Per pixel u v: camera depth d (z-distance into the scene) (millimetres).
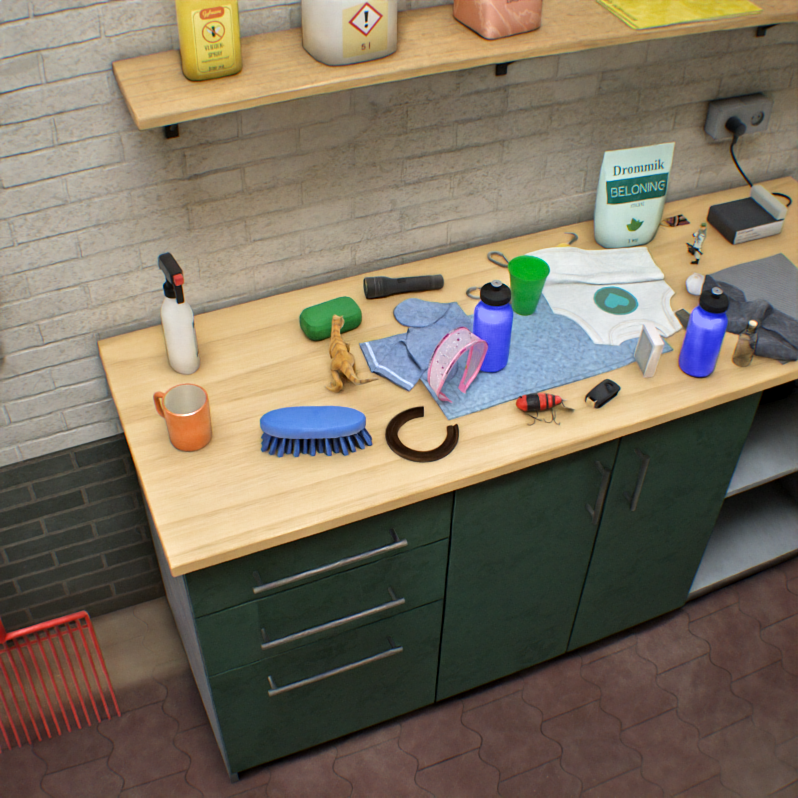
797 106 2447
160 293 2081
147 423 1920
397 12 1862
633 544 2306
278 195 2040
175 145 1874
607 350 2085
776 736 2461
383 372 2009
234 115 1881
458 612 2194
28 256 1899
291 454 1875
